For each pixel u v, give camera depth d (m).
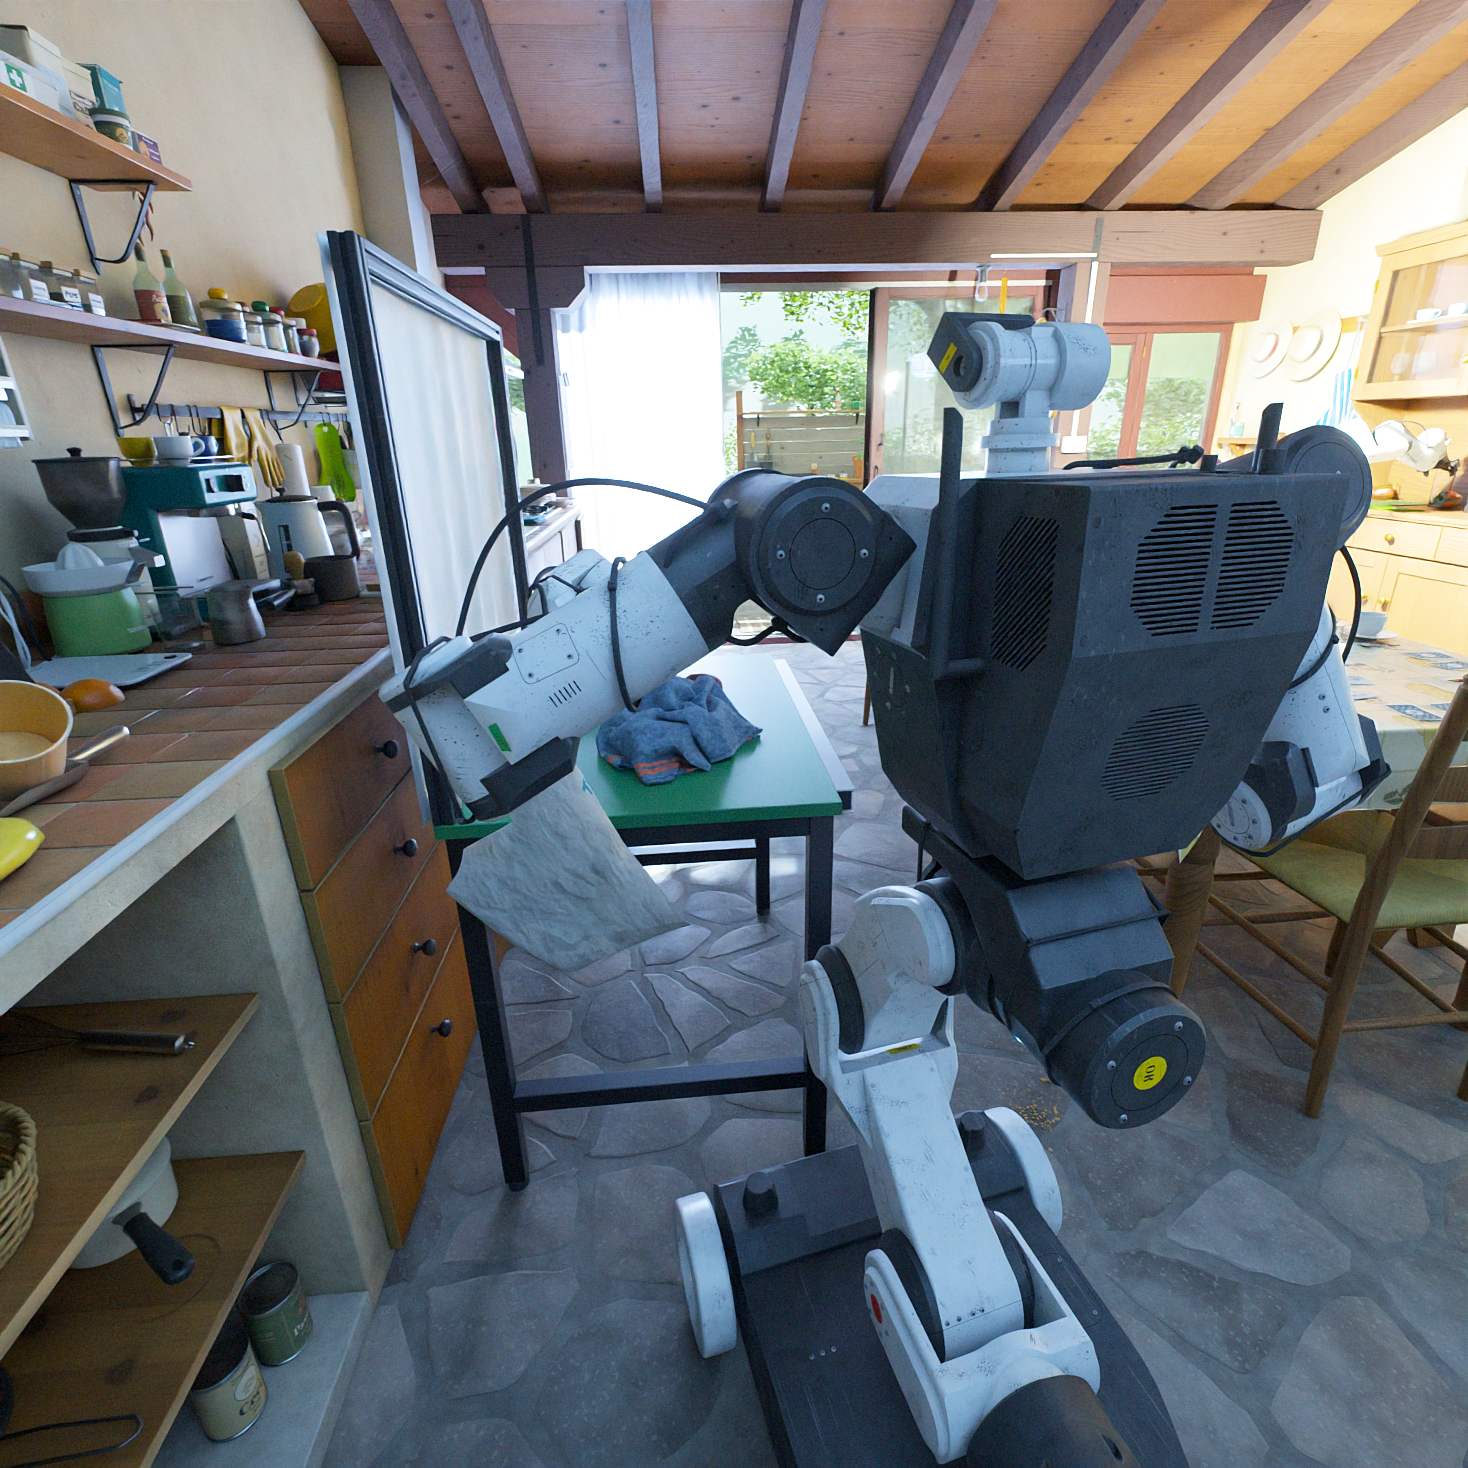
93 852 0.713
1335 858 1.538
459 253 3.806
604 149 3.551
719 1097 1.591
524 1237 1.320
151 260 1.852
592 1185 1.411
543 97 3.192
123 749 0.952
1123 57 2.892
